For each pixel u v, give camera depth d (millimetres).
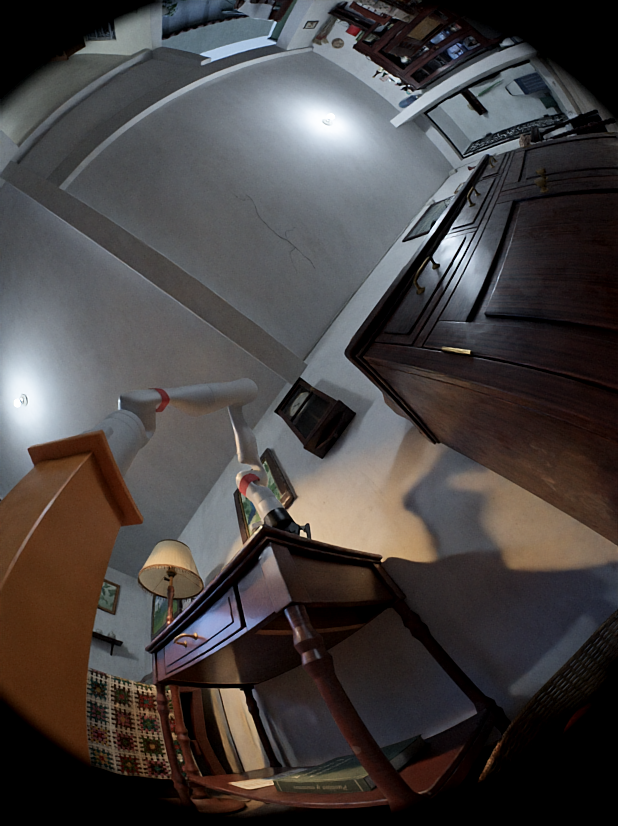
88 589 111
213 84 806
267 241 1606
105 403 1505
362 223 1793
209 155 1195
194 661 298
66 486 143
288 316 1834
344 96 1204
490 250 301
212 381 1773
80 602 92
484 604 296
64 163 622
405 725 152
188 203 1307
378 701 253
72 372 1336
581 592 128
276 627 318
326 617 406
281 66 839
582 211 117
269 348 1706
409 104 1128
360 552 526
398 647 358
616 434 77
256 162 1341
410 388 430
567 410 129
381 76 844
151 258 1246
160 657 379
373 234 1856
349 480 879
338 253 1812
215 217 1418
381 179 1699
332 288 1884
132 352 1499
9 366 1033
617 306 85
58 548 101
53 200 720
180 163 1144
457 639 279
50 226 876
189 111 915
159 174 1122
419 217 1831
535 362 176
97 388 1453
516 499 388
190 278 1385
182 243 1402
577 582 151
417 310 393
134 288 1375
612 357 91
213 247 1491
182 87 684
